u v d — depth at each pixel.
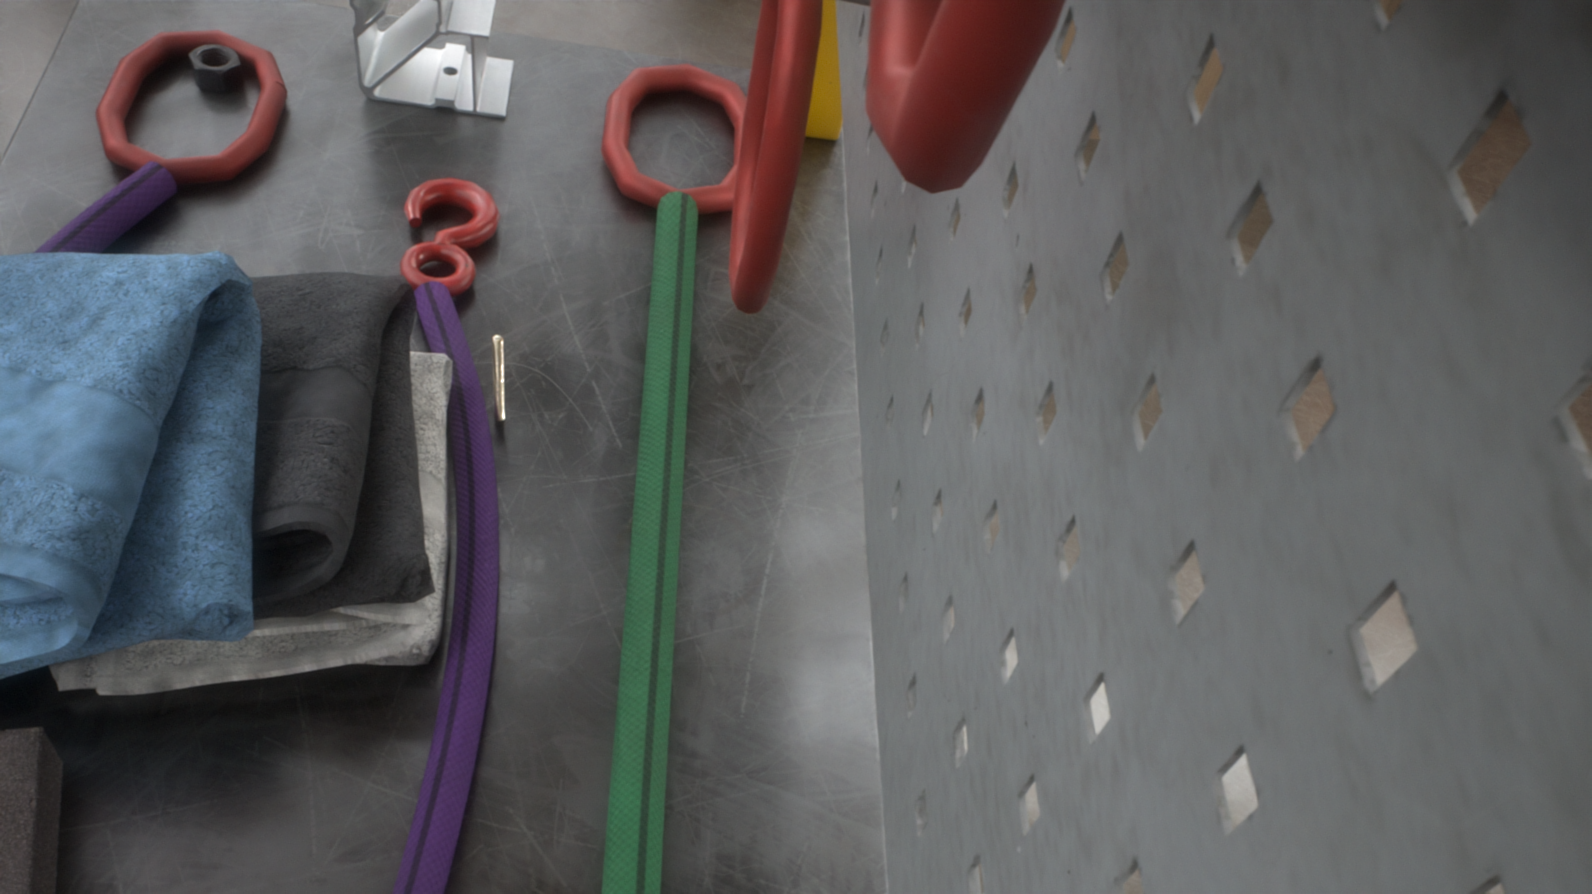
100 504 0.451
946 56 0.175
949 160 0.192
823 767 0.547
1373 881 0.155
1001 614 0.300
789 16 0.377
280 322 0.550
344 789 0.509
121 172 0.682
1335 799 0.164
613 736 0.540
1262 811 0.180
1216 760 0.194
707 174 0.756
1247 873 0.183
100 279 0.500
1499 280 0.142
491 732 0.533
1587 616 0.126
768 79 0.455
